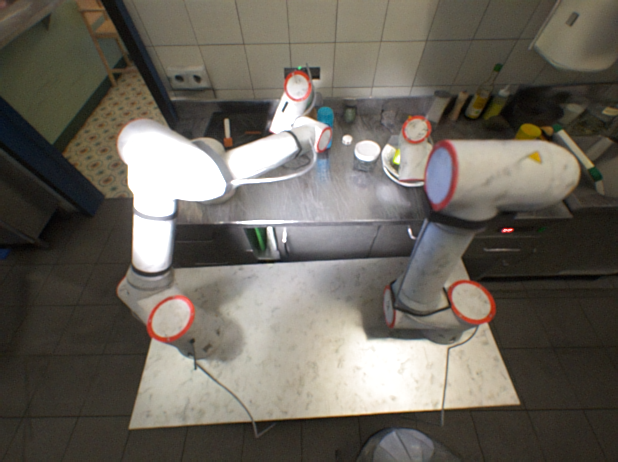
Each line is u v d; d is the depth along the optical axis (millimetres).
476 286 700
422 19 1073
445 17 1068
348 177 1169
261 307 886
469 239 490
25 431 1366
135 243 637
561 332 1600
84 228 2062
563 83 1304
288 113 783
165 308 678
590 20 912
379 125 1369
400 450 1092
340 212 1063
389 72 1248
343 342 823
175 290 736
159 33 1103
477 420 1369
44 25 2394
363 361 793
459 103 1314
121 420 1387
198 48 1152
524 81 1292
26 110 2236
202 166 499
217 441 1335
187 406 737
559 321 1636
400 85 1301
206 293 915
